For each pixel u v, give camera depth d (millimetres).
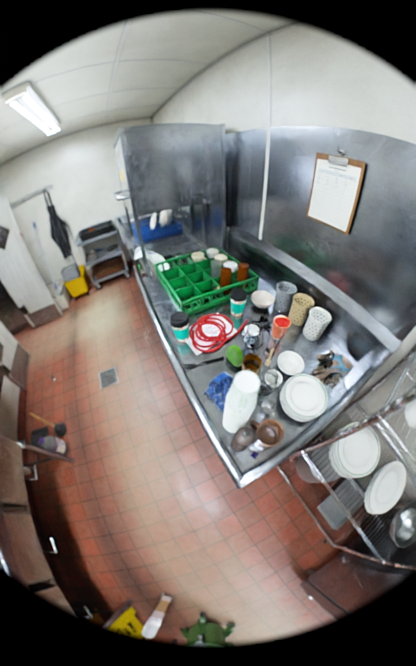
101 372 1734
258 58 320
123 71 440
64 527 694
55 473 1007
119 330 2130
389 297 540
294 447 497
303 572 514
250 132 729
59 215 1999
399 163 277
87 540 671
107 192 2174
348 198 516
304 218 770
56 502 830
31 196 1554
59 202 1877
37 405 1419
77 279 2385
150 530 826
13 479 466
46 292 2005
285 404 626
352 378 717
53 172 1537
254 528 840
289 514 882
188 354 848
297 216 801
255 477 448
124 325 2184
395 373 584
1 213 1079
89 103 743
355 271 649
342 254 675
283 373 766
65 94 446
